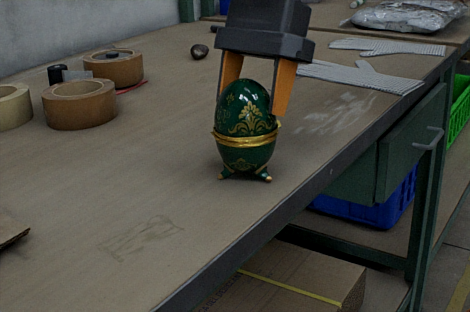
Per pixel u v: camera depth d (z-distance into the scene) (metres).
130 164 0.671
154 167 0.660
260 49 0.559
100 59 0.960
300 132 0.740
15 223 0.514
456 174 1.985
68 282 0.455
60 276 0.463
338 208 1.732
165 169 0.653
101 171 0.657
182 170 0.649
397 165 0.937
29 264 0.481
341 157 0.681
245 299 1.224
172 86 0.966
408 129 0.951
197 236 0.515
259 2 0.565
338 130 0.740
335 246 1.659
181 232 0.522
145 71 1.071
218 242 0.504
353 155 0.717
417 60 1.062
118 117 0.831
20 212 0.571
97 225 0.541
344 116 0.788
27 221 0.553
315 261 1.344
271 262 1.351
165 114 0.832
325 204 1.757
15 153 0.722
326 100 0.857
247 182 0.612
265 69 1.039
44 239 0.520
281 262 1.348
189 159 0.676
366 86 0.906
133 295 0.437
